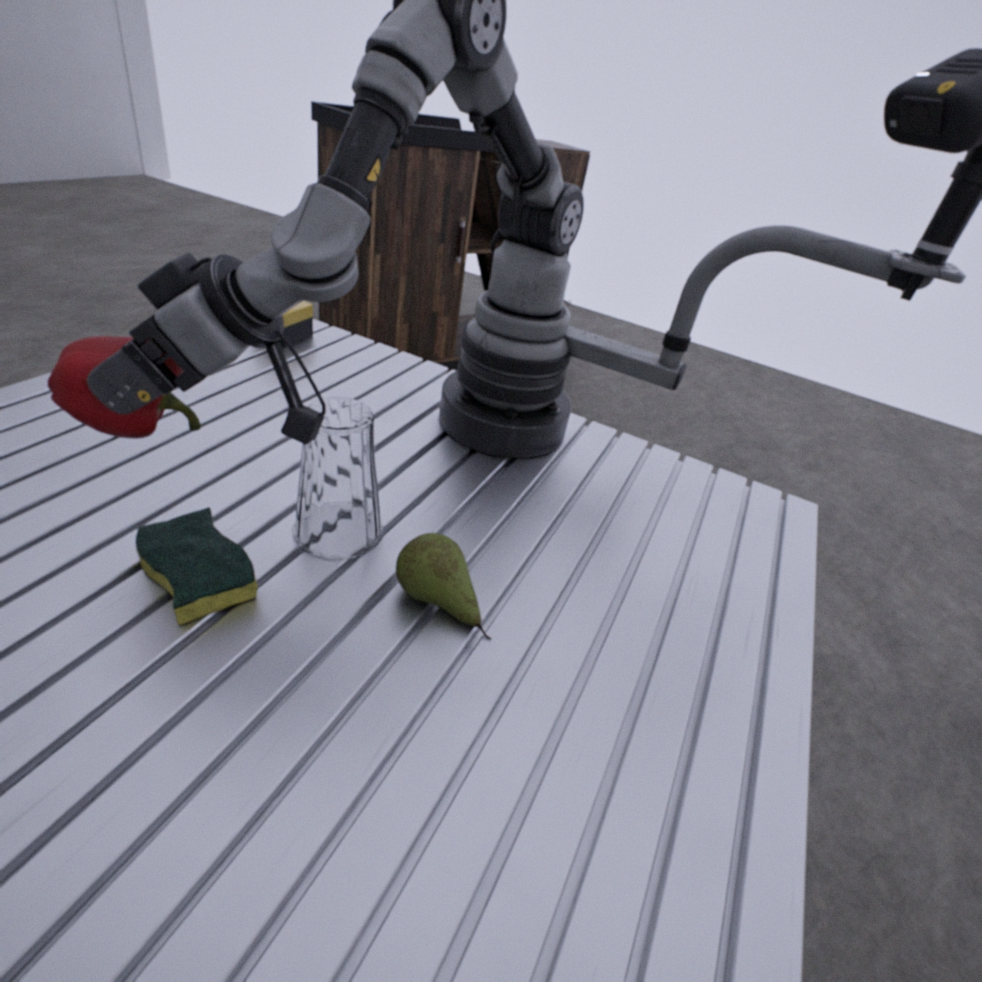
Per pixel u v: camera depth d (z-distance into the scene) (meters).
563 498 0.695
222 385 0.782
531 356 0.691
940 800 1.292
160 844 0.341
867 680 1.550
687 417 2.686
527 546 0.615
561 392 0.765
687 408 2.765
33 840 0.334
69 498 0.563
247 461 0.664
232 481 0.624
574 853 0.375
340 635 0.495
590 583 0.584
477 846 0.369
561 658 0.502
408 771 0.402
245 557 0.503
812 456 2.571
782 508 0.777
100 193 4.217
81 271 2.973
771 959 0.343
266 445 0.687
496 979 0.315
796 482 2.359
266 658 0.456
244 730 0.410
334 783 0.387
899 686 1.550
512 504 0.670
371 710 0.435
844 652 1.622
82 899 0.319
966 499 2.477
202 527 0.524
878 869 1.146
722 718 0.478
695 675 0.510
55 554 0.504
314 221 0.384
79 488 0.577
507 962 0.322
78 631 0.447
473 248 2.315
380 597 0.542
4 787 0.359
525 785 0.408
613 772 0.437
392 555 0.572
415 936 0.325
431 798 0.389
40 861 0.325
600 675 0.494
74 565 0.509
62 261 3.043
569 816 0.394
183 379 0.411
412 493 0.657
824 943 1.025
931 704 1.516
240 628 0.474
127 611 0.469
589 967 0.326
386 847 0.360
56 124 4.201
